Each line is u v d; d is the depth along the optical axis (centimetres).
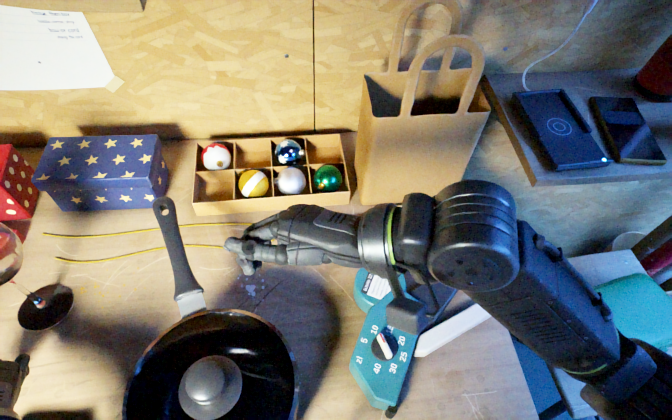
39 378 56.4
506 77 77.3
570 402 78.3
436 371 58.8
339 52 70.7
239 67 70.9
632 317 80.3
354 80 75.5
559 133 67.7
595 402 43.8
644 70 74.3
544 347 40.0
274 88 75.0
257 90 75.0
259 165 78.3
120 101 73.8
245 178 70.4
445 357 60.0
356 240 36.0
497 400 57.0
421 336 58.2
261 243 37.6
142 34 64.5
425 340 57.8
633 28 73.7
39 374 56.7
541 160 65.8
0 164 70.7
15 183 67.2
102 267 65.8
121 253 67.3
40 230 69.1
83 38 64.0
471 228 30.7
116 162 66.8
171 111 76.7
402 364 55.0
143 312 62.0
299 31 66.9
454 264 31.8
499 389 57.8
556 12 69.2
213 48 67.7
